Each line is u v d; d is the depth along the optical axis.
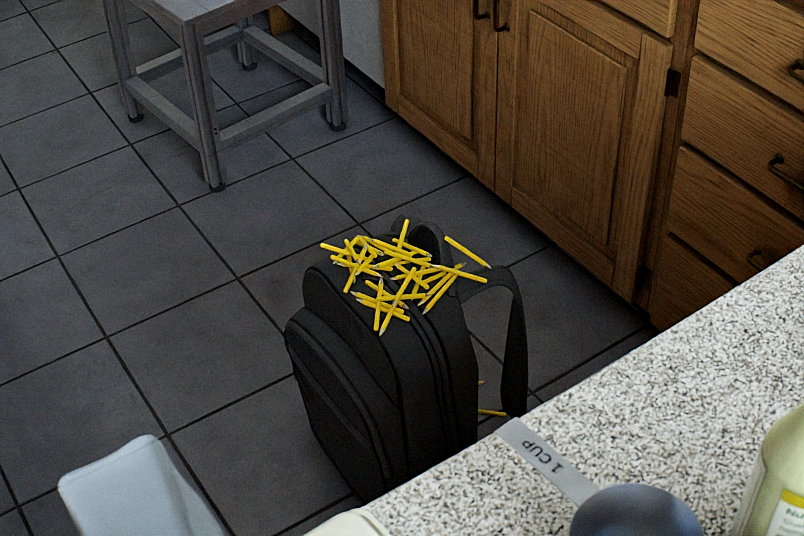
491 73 2.082
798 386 0.779
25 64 2.956
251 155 2.572
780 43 1.415
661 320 1.916
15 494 1.784
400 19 2.328
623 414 0.765
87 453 1.860
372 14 2.473
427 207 2.400
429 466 1.659
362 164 2.532
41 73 2.912
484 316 2.125
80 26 3.121
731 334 0.825
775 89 1.458
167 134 2.652
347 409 1.566
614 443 0.744
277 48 2.701
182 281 2.222
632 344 2.053
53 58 2.976
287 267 2.251
